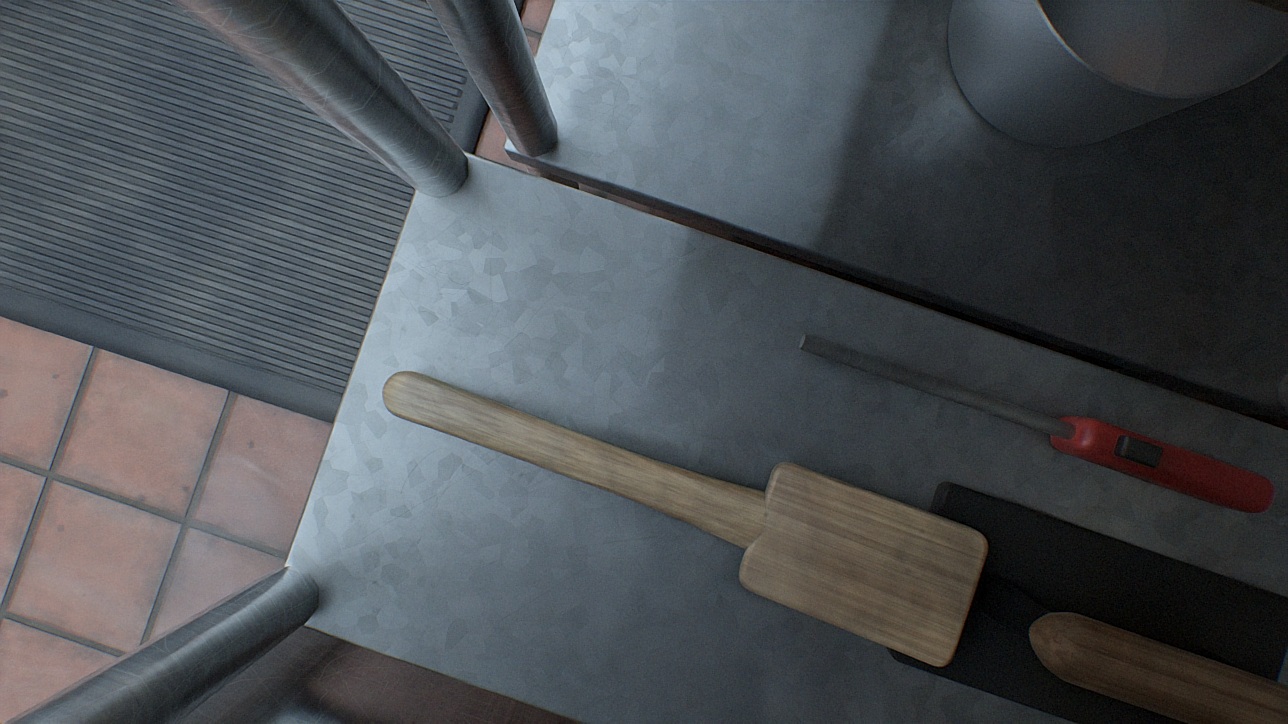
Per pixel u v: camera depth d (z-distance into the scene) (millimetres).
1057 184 487
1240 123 488
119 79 682
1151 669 271
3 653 678
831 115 488
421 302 360
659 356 360
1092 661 270
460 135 681
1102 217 487
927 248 486
